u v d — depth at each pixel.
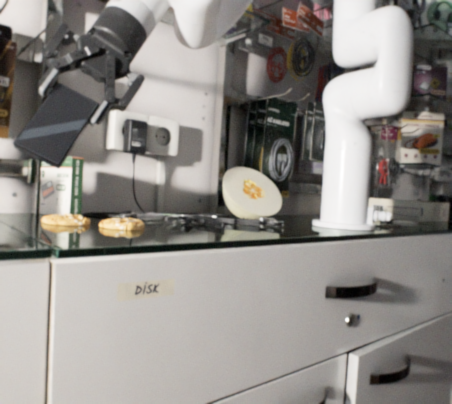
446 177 1.857
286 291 0.591
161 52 0.918
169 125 0.895
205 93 1.004
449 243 0.964
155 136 0.891
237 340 0.534
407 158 1.510
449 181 1.882
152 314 0.448
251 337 0.550
